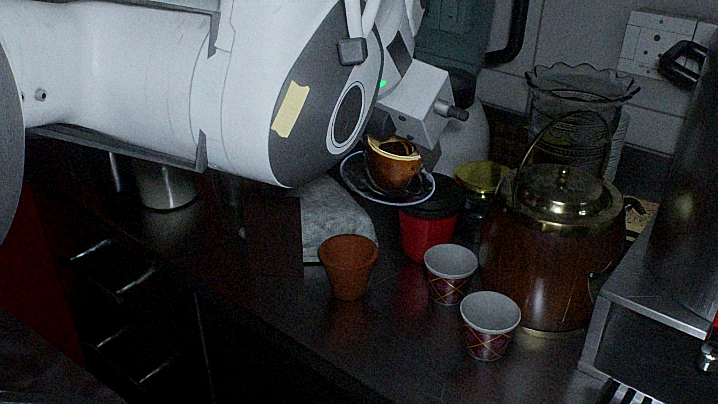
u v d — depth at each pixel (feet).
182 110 1.045
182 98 1.037
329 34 1.024
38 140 3.896
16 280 4.103
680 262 1.900
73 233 3.429
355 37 0.989
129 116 1.104
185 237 2.844
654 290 2.016
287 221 2.456
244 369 2.775
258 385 2.753
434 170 2.893
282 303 2.466
